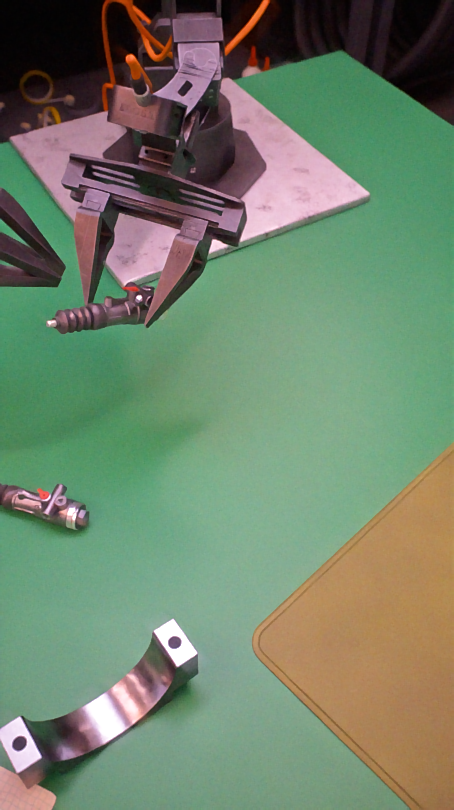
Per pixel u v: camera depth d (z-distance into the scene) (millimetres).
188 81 615
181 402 767
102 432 740
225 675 589
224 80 1175
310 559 655
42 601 625
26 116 2134
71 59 2300
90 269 613
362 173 1039
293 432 745
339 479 710
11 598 626
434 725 566
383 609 625
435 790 537
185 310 855
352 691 581
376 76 1219
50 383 780
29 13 2145
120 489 698
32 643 602
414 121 1131
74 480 703
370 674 590
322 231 954
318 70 1228
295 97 1170
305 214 956
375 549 661
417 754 552
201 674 589
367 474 714
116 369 794
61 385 778
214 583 639
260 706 574
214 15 626
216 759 549
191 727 563
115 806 528
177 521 677
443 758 551
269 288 882
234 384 784
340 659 597
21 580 637
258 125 1091
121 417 753
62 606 622
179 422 750
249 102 1133
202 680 586
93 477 706
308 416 759
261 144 1059
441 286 891
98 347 815
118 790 534
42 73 2121
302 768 546
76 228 608
